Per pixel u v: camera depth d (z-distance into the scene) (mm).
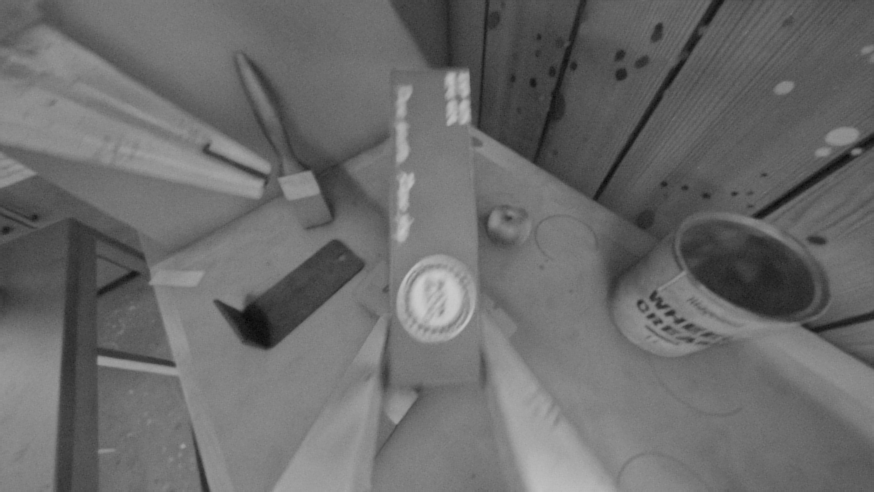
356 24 388
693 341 260
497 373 90
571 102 393
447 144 116
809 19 214
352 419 74
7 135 113
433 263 106
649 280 266
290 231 433
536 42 380
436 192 112
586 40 335
